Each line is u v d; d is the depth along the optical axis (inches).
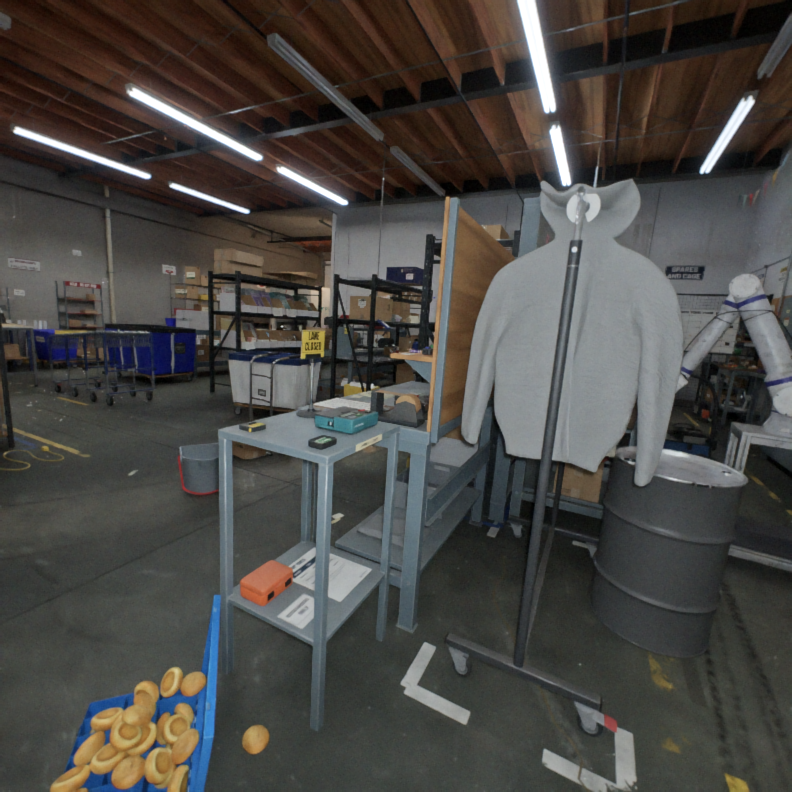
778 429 82.73
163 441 149.98
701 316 273.11
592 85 223.05
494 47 182.32
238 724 48.52
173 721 44.99
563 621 69.51
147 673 54.49
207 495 108.33
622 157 309.42
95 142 337.58
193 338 276.05
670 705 54.80
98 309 453.74
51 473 115.78
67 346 206.49
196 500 105.07
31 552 78.97
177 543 85.21
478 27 171.76
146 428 164.71
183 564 78.32
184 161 358.56
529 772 45.32
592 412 51.31
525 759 46.67
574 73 194.16
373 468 136.32
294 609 51.59
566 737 49.53
